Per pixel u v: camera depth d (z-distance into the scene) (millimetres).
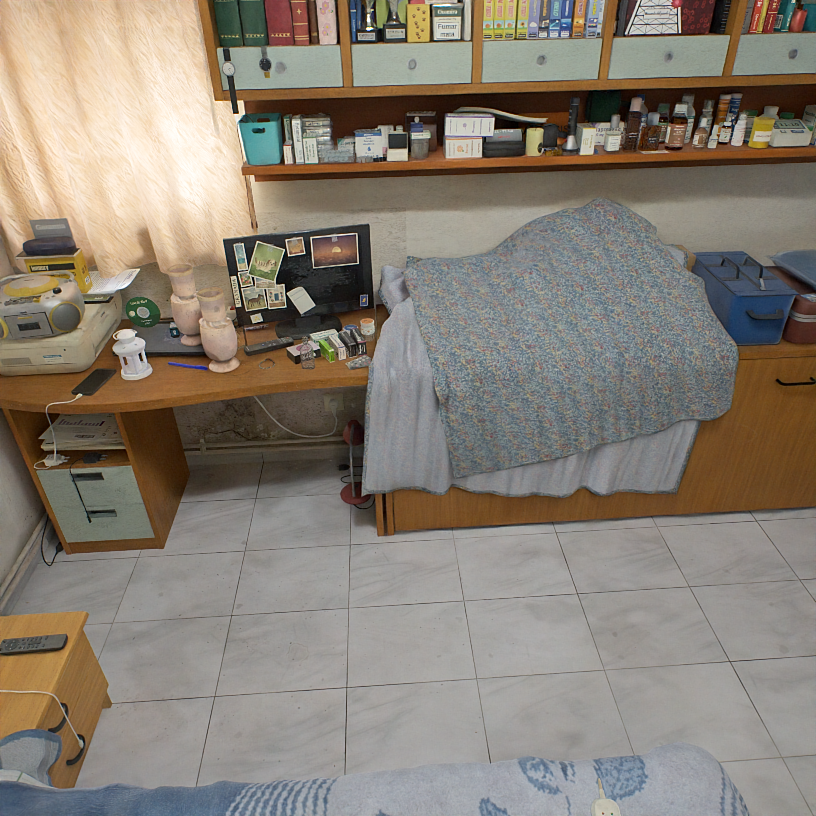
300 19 1791
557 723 1861
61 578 2355
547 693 1940
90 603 2256
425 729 1853
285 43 1822
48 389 2024
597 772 1242
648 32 1865
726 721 1857
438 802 1201
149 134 2007
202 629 2156
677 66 1888
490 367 2077
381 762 1777
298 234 2141
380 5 1858
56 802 1201
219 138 2070
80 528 2384
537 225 2284
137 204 2210
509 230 2402
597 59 1865
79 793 1239
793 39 1868
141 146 2002
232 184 2169
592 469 2373
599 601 2223
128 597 2275
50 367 2066
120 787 1266
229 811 1193
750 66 1900
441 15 1808
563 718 1873
